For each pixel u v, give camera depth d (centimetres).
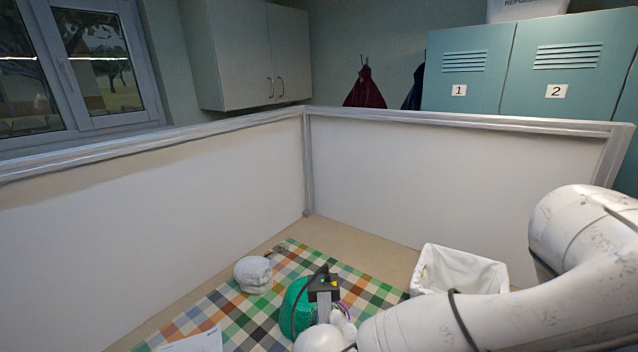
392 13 158.4
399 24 157.7
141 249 89.2
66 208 71.6
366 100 178.2
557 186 85.2
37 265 69.1
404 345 24.6
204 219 106.3
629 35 73.8
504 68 93.7
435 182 109.8
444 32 102.0
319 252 127.2
